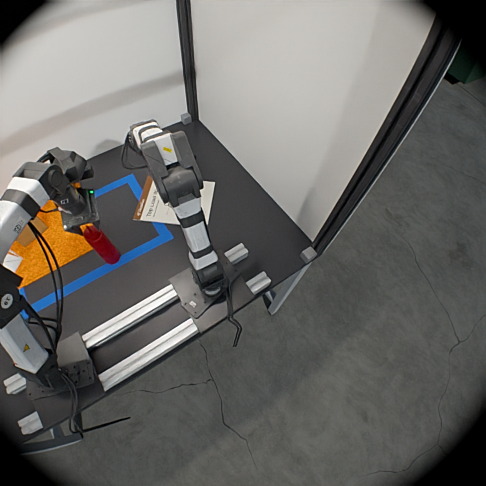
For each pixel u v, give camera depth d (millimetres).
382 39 424
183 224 585
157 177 510
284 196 972
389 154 523
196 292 793
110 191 1040
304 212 914
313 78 603
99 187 1049
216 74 945
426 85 374
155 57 961
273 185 999
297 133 750
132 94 1025
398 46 407
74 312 801
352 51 486
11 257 870
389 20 392
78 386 650
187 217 576
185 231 604
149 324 796
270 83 736
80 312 802
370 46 450
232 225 982
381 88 478
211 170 1114
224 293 805
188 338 774
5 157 893
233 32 746
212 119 1156
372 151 528
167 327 794
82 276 861
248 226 983
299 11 530
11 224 429
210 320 764
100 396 651
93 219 673
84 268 875
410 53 397
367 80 494
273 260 917
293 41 591
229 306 786
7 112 786
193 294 790
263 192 1065
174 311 818
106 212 990
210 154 1160
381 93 484
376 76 474
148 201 1014
